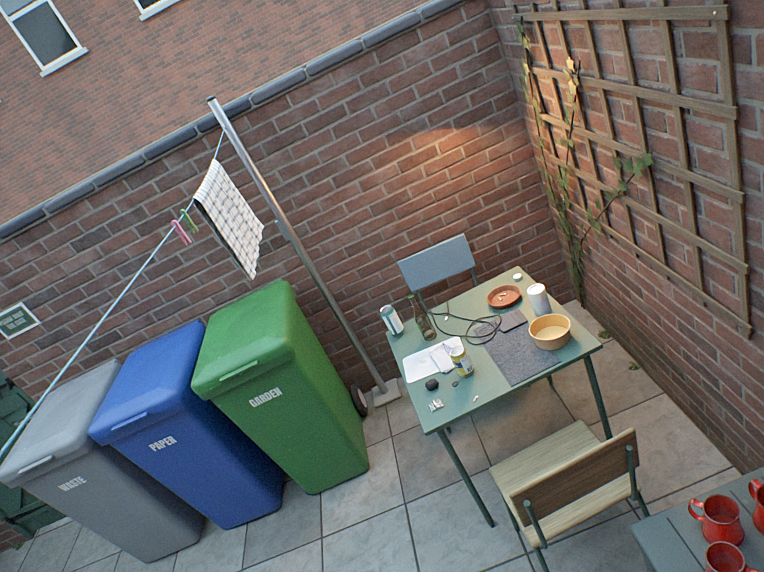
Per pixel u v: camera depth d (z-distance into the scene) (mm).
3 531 3390
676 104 1247
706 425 2012
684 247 1576
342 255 2748
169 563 2733
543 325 1901
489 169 2628
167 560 2757
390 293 2906
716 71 1094
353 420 2761
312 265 2624
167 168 2401
